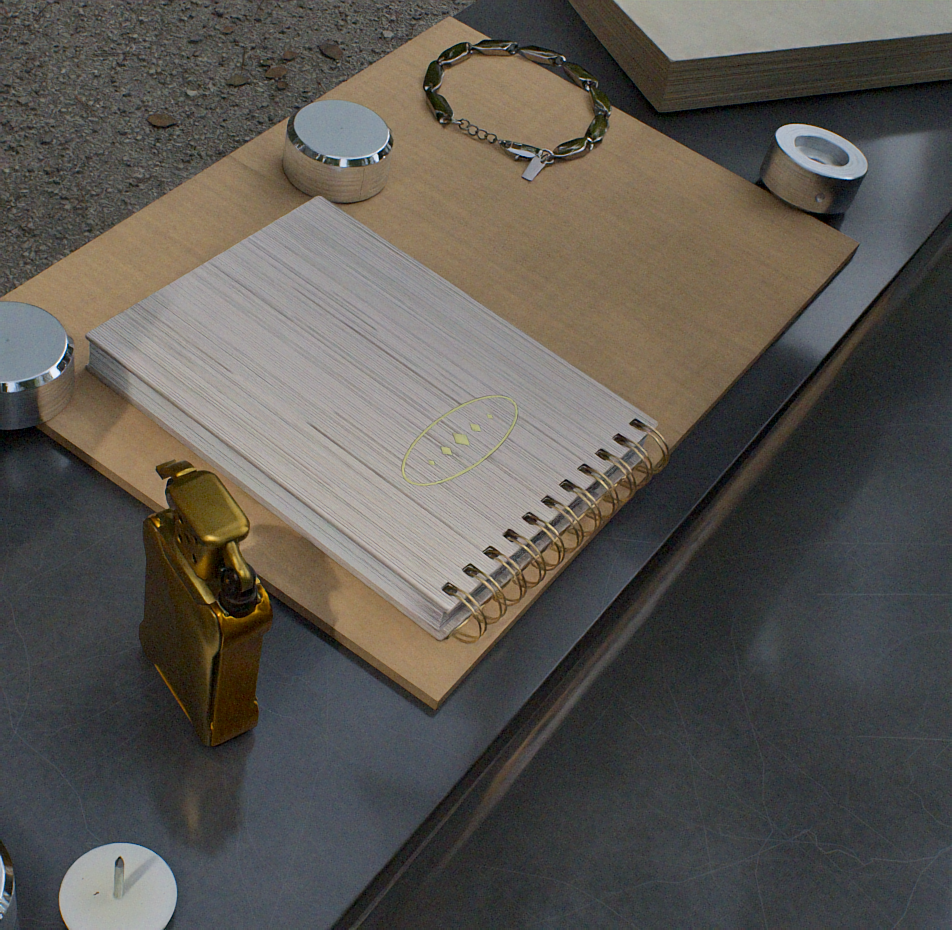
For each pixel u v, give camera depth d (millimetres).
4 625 392
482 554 409
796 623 364
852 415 417
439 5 2559
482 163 544
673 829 327
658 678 356
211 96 2291
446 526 413
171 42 2364
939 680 359
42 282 469
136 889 347
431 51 584
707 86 586
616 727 347
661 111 586
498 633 412
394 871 376
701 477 468
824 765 341
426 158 541
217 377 436
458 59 579
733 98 596
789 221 553
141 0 2423
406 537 409
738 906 318
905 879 326
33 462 428
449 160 542
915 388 421
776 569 377
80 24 2355
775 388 500
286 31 2435
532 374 457
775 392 499
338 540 412
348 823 373
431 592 398
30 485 423
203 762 377
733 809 332
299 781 378
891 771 342
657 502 458
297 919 354
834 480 398
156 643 383
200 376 435
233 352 443
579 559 439
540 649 416
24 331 430
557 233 526
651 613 373
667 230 537
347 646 405
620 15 597
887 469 399
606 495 450
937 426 410
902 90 631
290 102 2317
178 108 2261
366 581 412
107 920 341
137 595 405
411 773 384
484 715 399
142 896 346
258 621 347
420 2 2555
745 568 379
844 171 551
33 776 366
